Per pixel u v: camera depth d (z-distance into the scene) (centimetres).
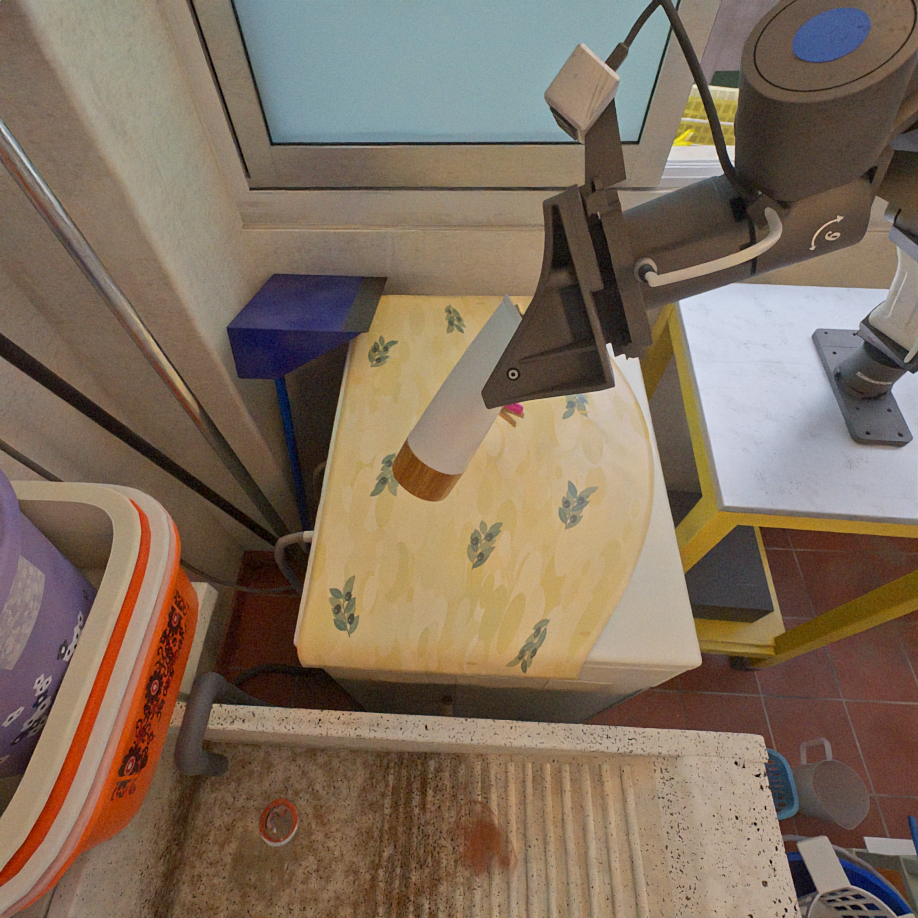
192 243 74.3
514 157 79.1
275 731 62.7
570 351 28.5
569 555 66.0
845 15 19.2
